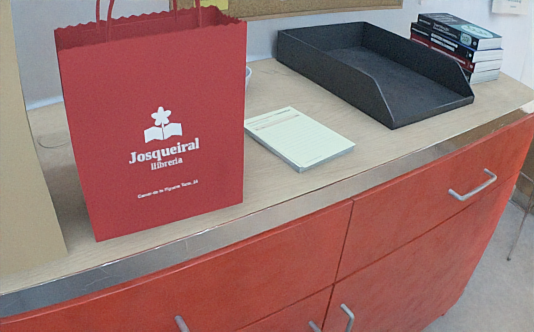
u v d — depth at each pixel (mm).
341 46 1008
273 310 629
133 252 436
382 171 605
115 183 415
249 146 625
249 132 648
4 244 367
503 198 1019
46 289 390
